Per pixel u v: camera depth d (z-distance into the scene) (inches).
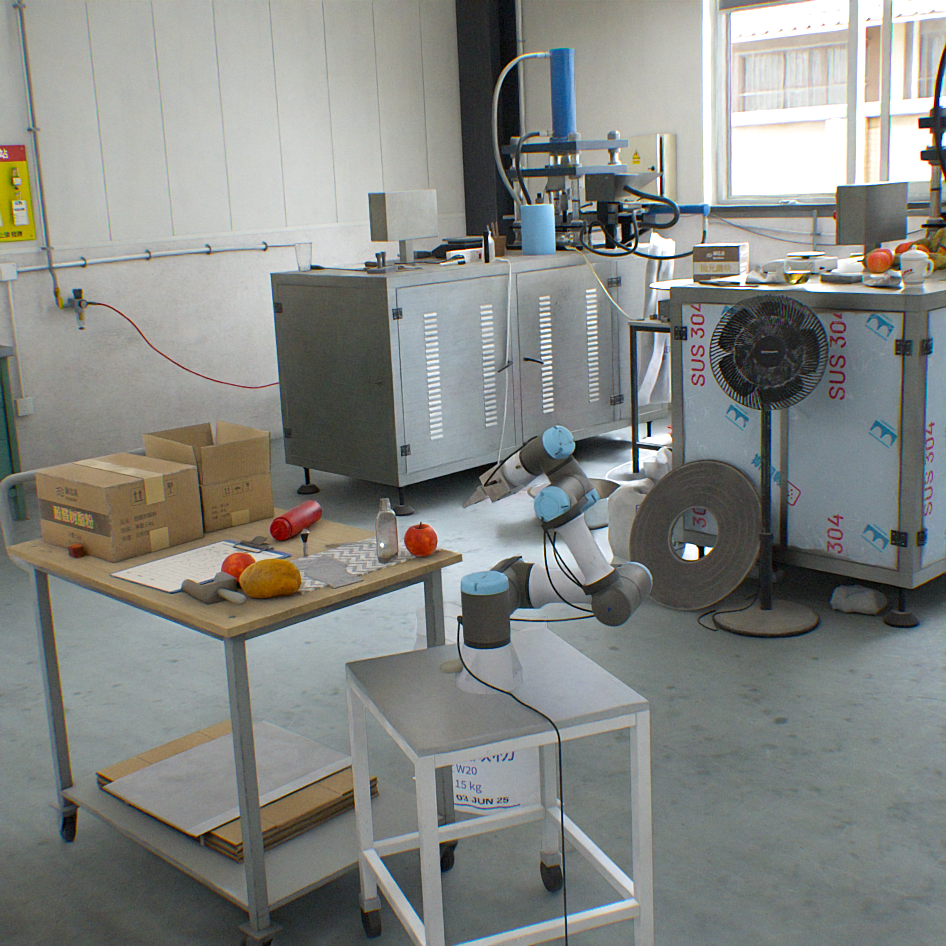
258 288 310.88
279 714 154.77
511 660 97.23
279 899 103.89
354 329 238.90
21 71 264.83
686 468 190.01
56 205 273.50
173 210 292.62
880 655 163.55
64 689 165.85
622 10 317.16
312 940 108.62
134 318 289.27
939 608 179.11
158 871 120.76
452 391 244.38
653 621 179.64
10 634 187.49
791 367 164.62
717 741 141.79
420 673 101.09
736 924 107.87
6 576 215.90
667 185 312.64
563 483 94.73
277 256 313.49
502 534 225.94
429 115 340.90
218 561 111.87
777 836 121.44
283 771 121.68
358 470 245.80
